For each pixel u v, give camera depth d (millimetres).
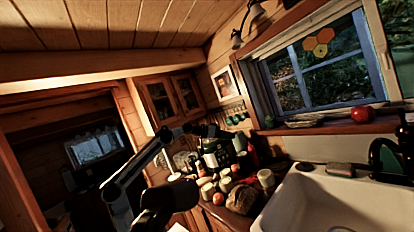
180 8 720
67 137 2485
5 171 843
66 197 2360
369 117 611
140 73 1003
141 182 2589
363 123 620
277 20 762
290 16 699
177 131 570
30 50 637
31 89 701
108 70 810
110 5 566
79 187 2386
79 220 2320
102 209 2267
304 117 883
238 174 1017
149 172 1353
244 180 908
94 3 534
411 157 496
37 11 490
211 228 981
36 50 649
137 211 2556
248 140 1190
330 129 700
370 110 609
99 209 2250
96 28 651
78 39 681
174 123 1276
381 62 604
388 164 602
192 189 218
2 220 809
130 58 892
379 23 576
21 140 1693
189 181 226
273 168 908
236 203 675
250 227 586
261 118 1078
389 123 551
